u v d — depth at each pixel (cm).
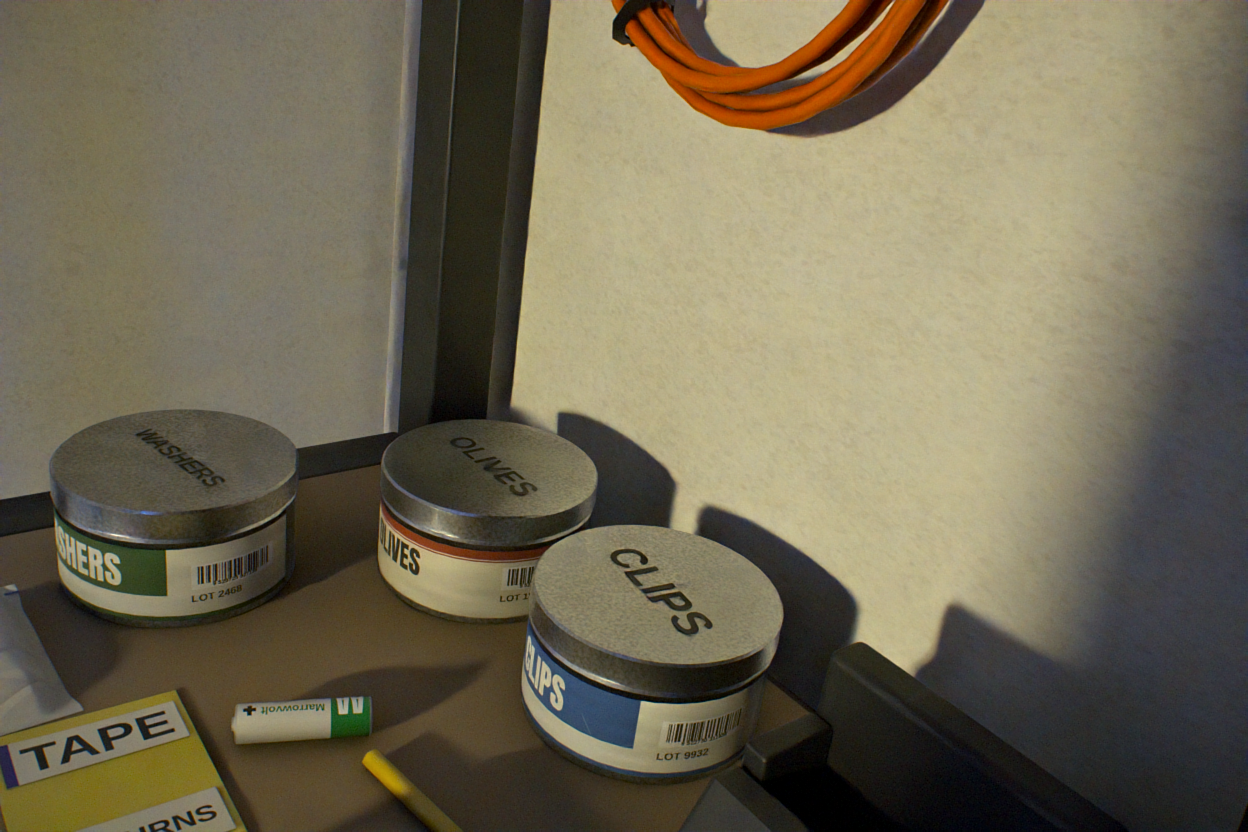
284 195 71.3
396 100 73.5
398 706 44.4
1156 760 38.6
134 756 39.8
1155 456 37.0
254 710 40.9
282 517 48.9
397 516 49.8
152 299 68.7
